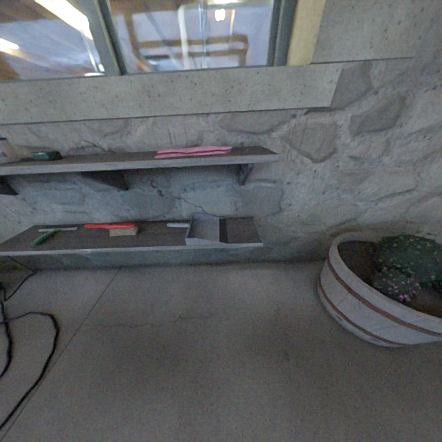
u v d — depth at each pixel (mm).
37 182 772
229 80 538
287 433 524
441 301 570
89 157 601
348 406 568
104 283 1080
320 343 732
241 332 787
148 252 1110
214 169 738
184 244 726
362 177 768
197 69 743
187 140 659
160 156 516
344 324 772
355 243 868
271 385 622
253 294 960
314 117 611
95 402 605
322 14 452
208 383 635
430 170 748
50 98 565
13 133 638
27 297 1013
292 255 1143
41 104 576
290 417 553
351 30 471
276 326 803
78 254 1119
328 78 536
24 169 491
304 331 778
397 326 572
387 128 636
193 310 892
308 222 946
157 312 892
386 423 533
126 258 1151
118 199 836
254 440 516
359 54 502
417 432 515
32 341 794
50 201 841
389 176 766
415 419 537
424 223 958
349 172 751
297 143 669
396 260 608
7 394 634
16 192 806
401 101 581
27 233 871
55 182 773
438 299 575
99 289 1041
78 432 546
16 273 1197
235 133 644
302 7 550
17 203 848
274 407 574
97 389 635
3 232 980
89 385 646
